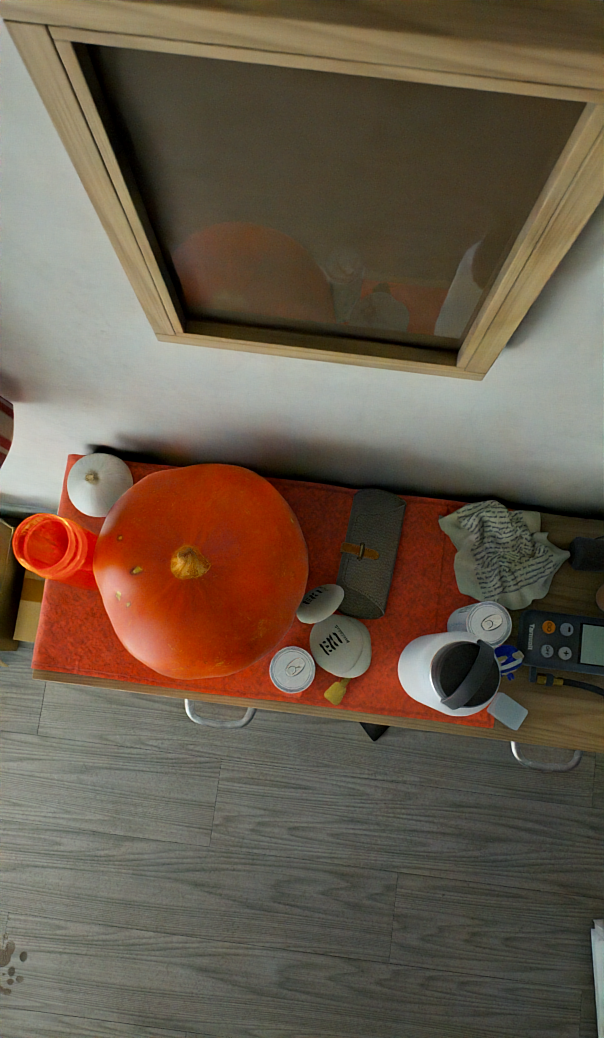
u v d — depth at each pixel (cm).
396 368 60.0
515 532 105.4
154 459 115.8
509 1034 176.7
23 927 179.6
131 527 88.8
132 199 41.1
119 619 90.1
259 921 180.1
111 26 29.2
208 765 185.2
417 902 180.9
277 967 178.6
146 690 105.5
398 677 105.7
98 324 66.5
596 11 27.9
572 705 105.5
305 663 93.1
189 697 105.4
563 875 181.9
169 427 96.7
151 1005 177.3
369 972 178.5
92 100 33.6
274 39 28.8
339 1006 177.4
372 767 185.4
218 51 29.8
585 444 82.2
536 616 103.2
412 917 180.4
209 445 103.2
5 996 177.4
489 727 104.8
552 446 84.4
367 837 183.0
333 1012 177.2
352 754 185.8
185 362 73.0
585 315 53.7
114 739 186.0
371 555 105.2
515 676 106.0
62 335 70.2
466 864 182.2
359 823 183.4
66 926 179.7
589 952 179.4
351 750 185.9
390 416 81.2
